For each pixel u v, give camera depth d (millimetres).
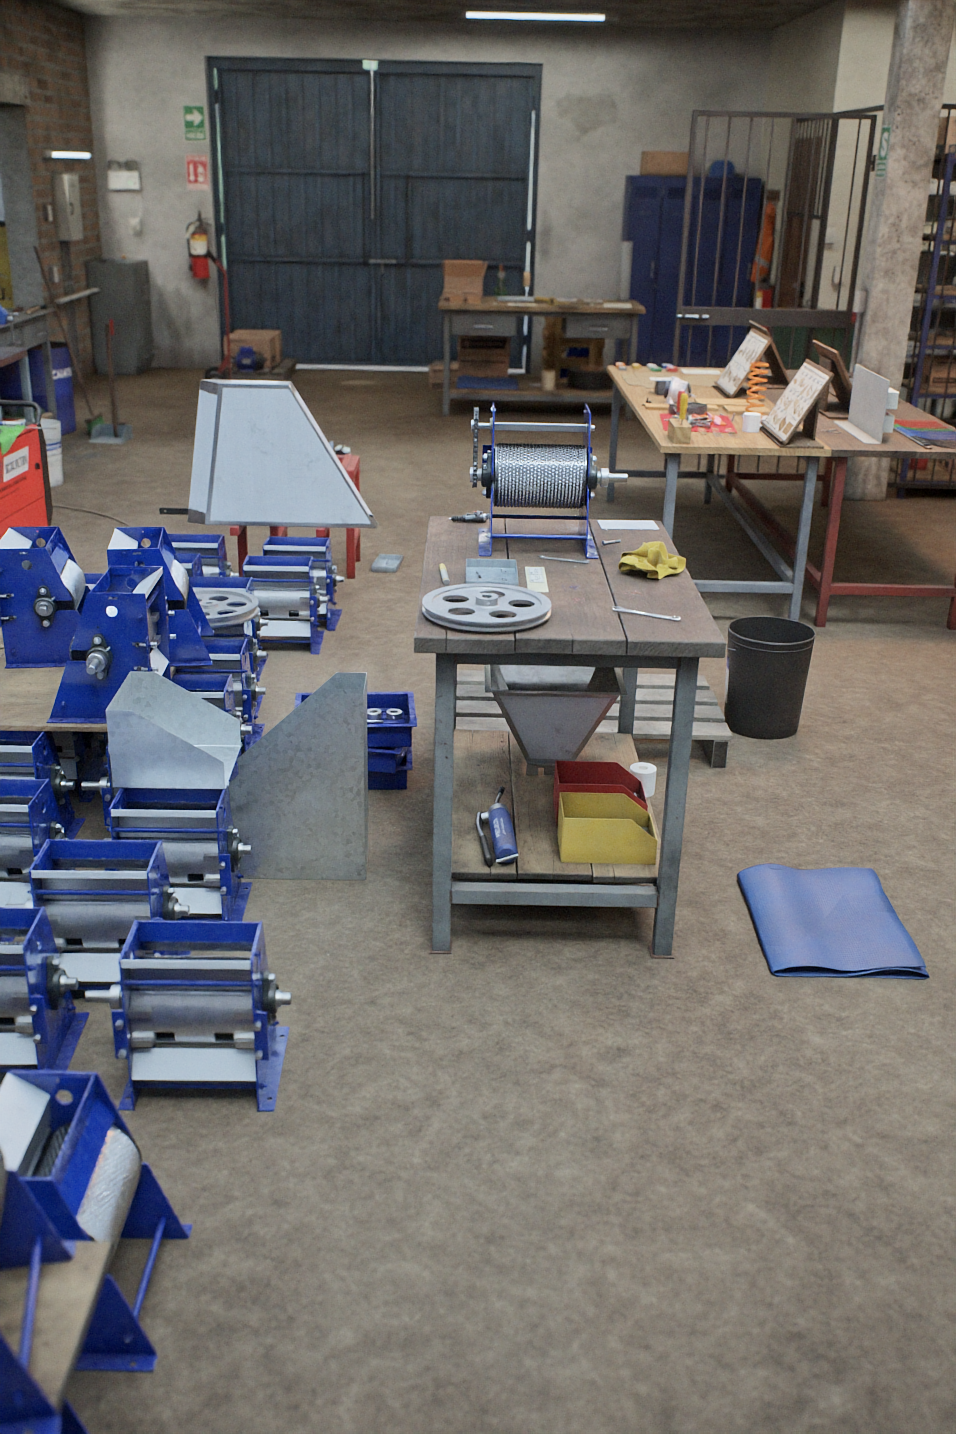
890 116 7300
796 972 3250
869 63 9452
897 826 4002
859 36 9387
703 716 4467
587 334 10243
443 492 8023
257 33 11630
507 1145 2656
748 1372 2163
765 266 11400
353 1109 2748
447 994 3138
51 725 3614
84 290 11804
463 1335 2220
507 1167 2597
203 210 12193
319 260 12460
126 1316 2134
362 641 5466
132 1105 2725
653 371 7463
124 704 3406
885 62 9449
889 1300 2309
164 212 12202
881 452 5438
